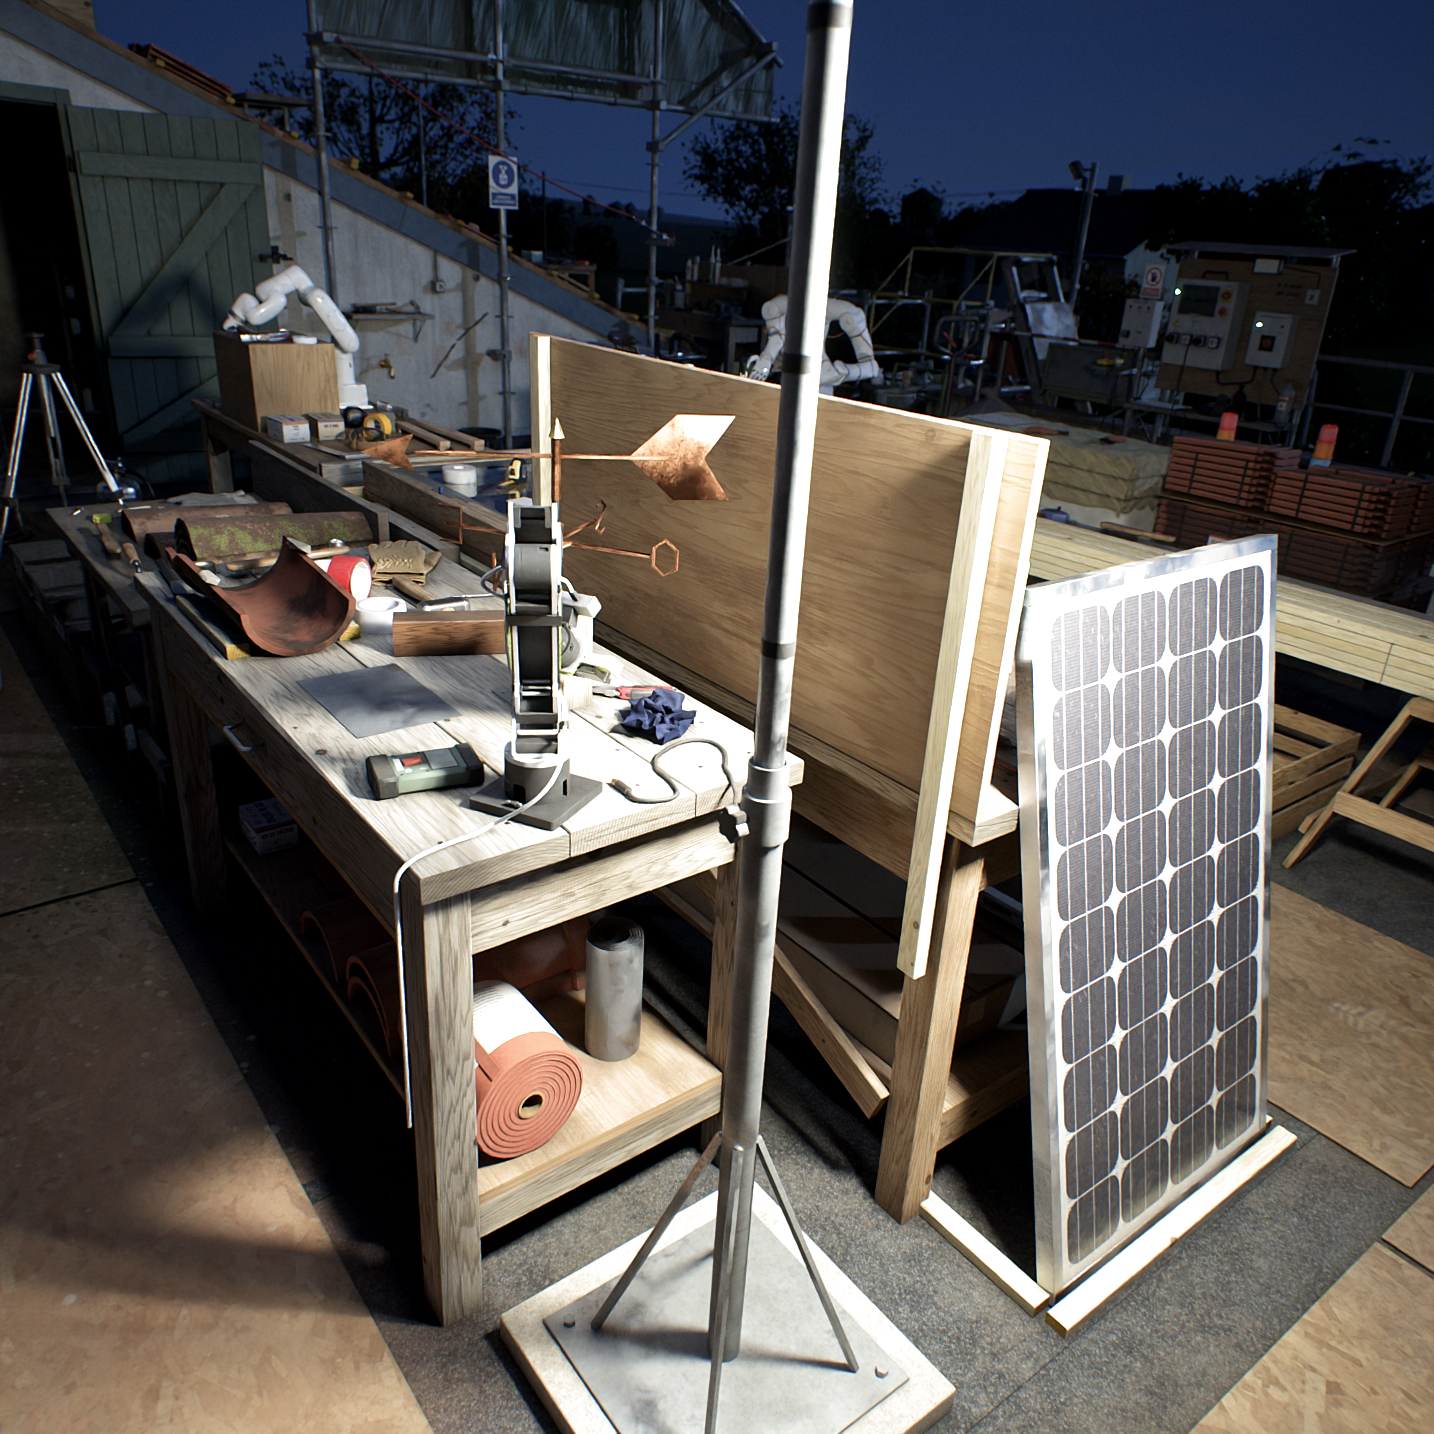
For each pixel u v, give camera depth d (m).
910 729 1.734
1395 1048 2.548
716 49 8.095
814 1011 2.071
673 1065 2.060
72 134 5.978
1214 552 1.895
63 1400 1.667
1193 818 1.965
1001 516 1.516
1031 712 1.668
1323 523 4.658
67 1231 1.928
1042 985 1.762
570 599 1.776
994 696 1.588
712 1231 1.932
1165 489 5.530
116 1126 2.146
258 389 4.028
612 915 2.874
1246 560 1.962
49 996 2.479
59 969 2.565
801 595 1.874
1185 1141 2.085
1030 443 1.458
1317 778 3.471
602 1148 1.916
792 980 2.107
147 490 6.680
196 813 2.683
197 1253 1.900
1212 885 2.031
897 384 9.572
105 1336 1.757
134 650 3.537
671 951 2.746
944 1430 1.692
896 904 2.416
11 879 2.885
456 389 7.788
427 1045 1.589
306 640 2.151
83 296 11.591
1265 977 2.190
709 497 1.922
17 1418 1.645
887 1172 2.033
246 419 4.163
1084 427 7.945
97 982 2.530
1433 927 3.033
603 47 7.591
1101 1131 1.910
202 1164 2.073
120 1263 1.875
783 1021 2.528
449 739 1.819
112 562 3.010
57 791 3.312
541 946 2.186
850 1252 1.976
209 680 2.217
